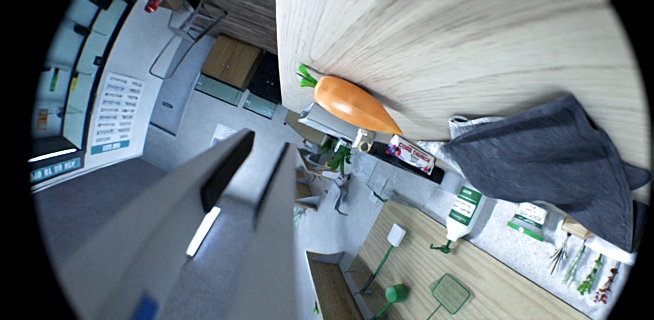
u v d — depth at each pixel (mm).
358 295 730
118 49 707
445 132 207
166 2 792
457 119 143
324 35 117
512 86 71
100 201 1027
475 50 66
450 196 562
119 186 1456
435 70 102
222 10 1518
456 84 103
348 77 182
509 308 231
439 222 556
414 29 76
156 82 1446
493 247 360
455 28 61
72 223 533
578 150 59
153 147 2436
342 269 939
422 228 596
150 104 1490
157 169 2454
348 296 745
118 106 970
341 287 797
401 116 234
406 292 495
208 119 2747
